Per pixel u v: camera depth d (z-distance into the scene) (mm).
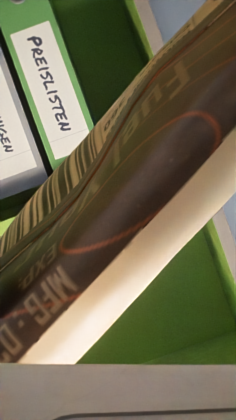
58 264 138
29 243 159
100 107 1771
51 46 1426
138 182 132
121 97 169
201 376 110
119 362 1801
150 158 132
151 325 1797
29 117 1494
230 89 128
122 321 1796
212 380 109
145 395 107
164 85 142
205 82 132
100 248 134
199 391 108
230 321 1796
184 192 130
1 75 1429
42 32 1425
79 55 1765
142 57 1690
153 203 131
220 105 128
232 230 2060
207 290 1793
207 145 129
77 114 1432
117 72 1767
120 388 108
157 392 107
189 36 152
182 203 131
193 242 1787
